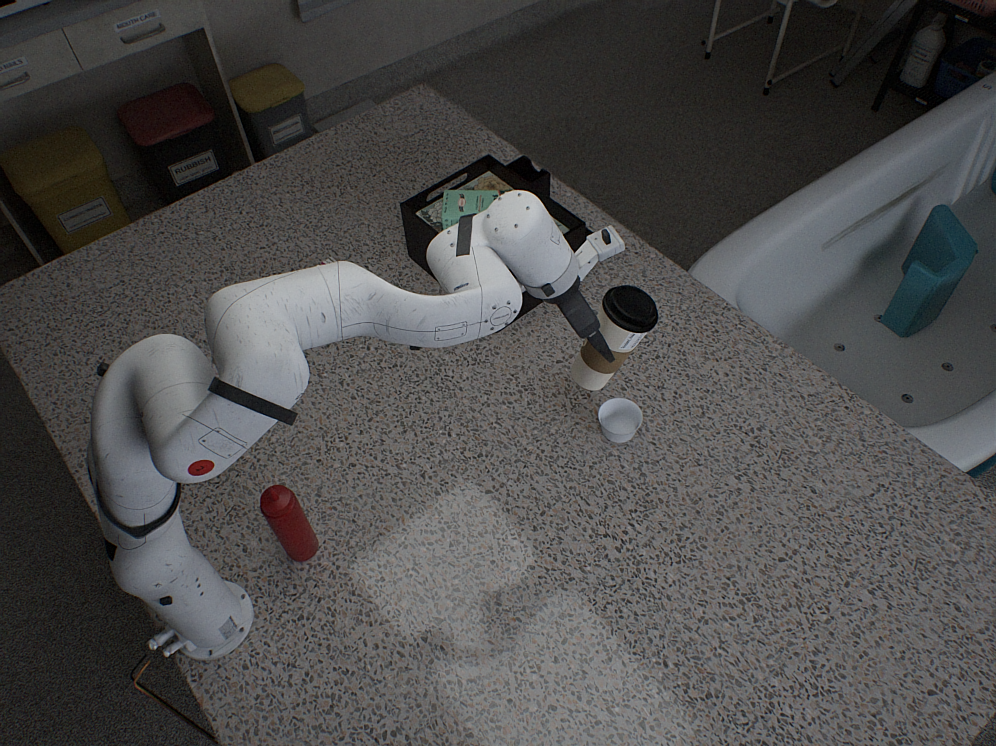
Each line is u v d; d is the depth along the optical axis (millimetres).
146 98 2878
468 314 844
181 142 2807
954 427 1606
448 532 1325
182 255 1756
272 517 1173
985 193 2605
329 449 1433
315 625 1237
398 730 1139
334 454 1426
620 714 1141
